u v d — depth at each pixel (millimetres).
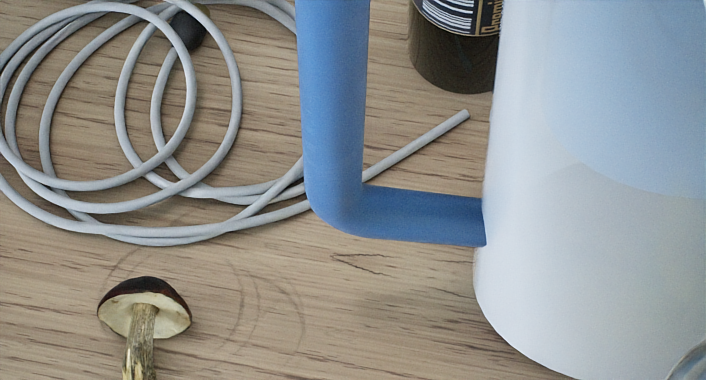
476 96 626
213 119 621
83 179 606
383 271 584
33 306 577
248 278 583
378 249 589
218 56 637
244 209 599
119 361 565
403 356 565
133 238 587
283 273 584
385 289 580
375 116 621
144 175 603
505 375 561
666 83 399
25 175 602
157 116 615
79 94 628
